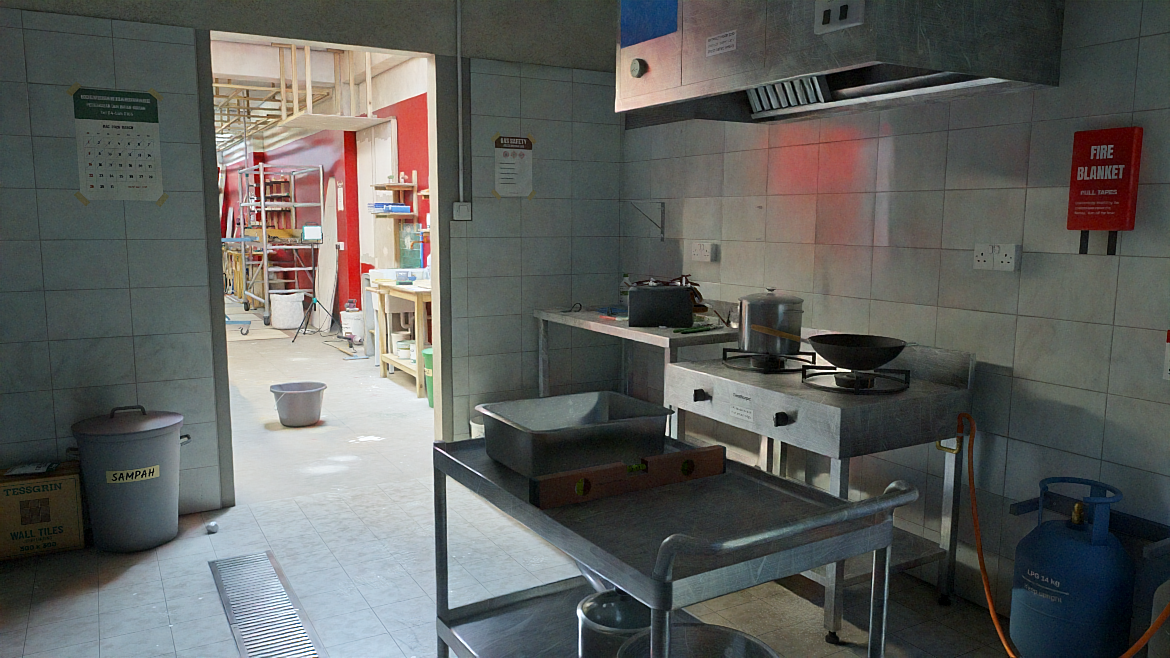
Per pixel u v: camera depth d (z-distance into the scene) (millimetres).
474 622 1729
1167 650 2097
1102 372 2524
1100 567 2293
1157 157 2356
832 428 2569
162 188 3587
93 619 2796
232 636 2687
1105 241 2493
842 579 2644
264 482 4252
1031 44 2493
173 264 3644
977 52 2378
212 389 3784
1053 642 2348
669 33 2933
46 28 3320
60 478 3318
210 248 3720
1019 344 2746
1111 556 2312
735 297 3956
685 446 1698
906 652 2613
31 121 3332
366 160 8915
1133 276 2431
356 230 9344
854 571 2725
